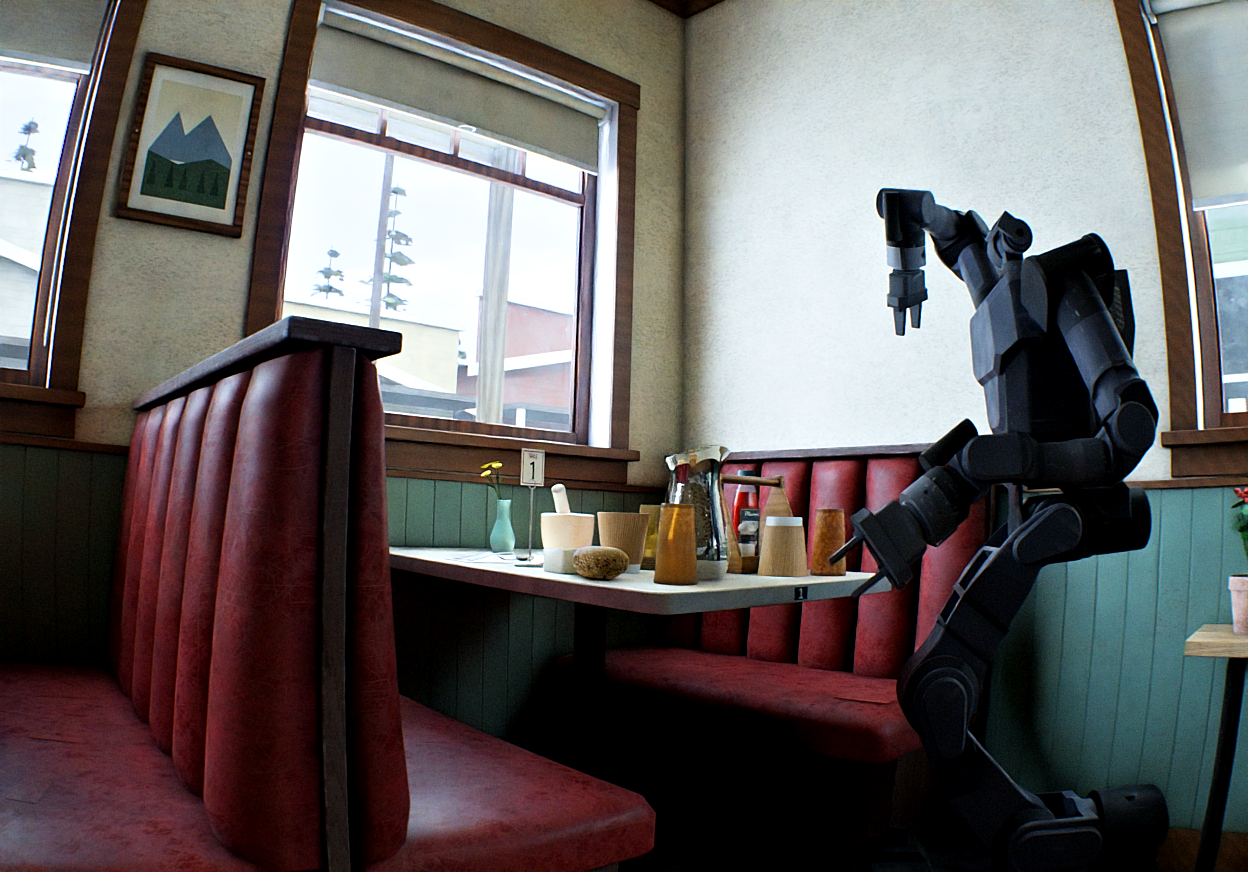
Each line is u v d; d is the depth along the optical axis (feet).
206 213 6.444
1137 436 3.522
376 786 3.130
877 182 8.107
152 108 6.093
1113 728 5.752
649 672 7.511
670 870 6.506
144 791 3.200
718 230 9.770
